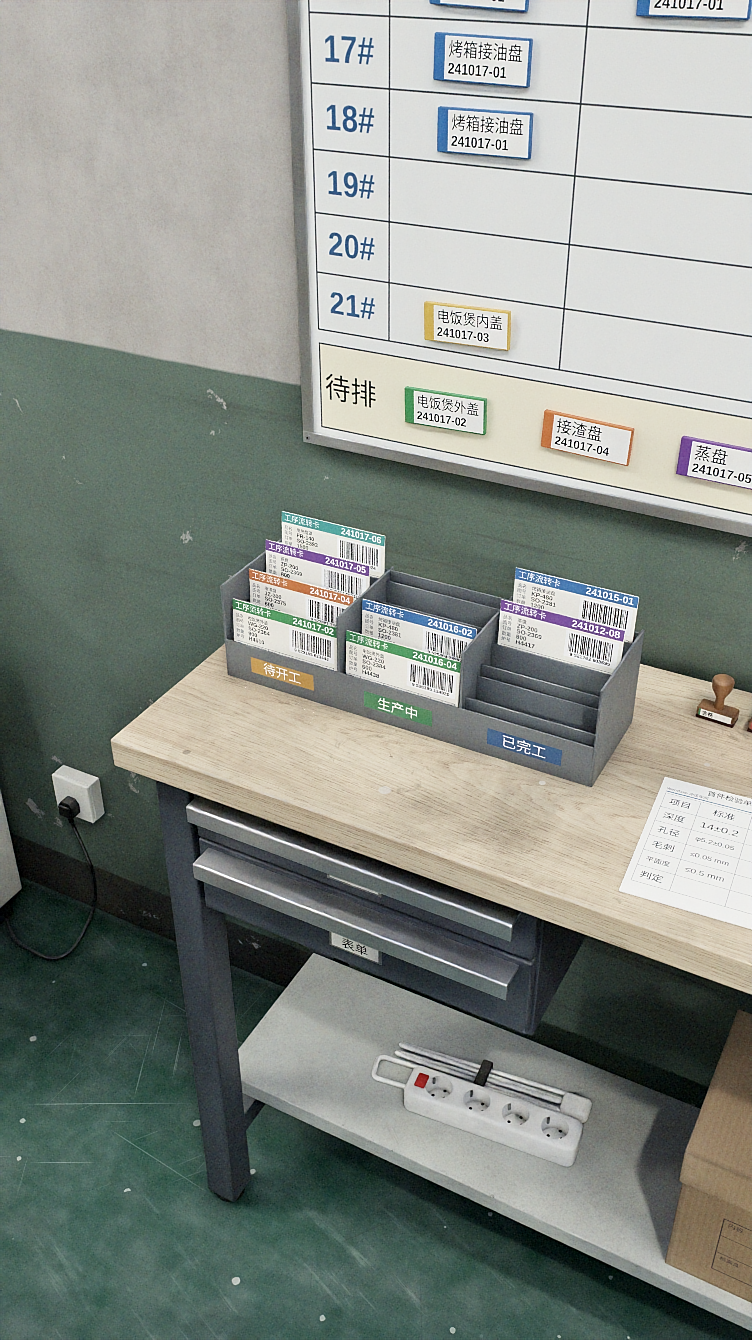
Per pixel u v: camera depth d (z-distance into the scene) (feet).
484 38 4.214
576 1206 5.519
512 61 4.207
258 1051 6.245
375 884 4.451
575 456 4.854
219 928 5.439
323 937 4.934
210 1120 6.093
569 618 4.546
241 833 4.676
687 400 4.525
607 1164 5.695
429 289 4.800
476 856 4.202
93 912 7.935
